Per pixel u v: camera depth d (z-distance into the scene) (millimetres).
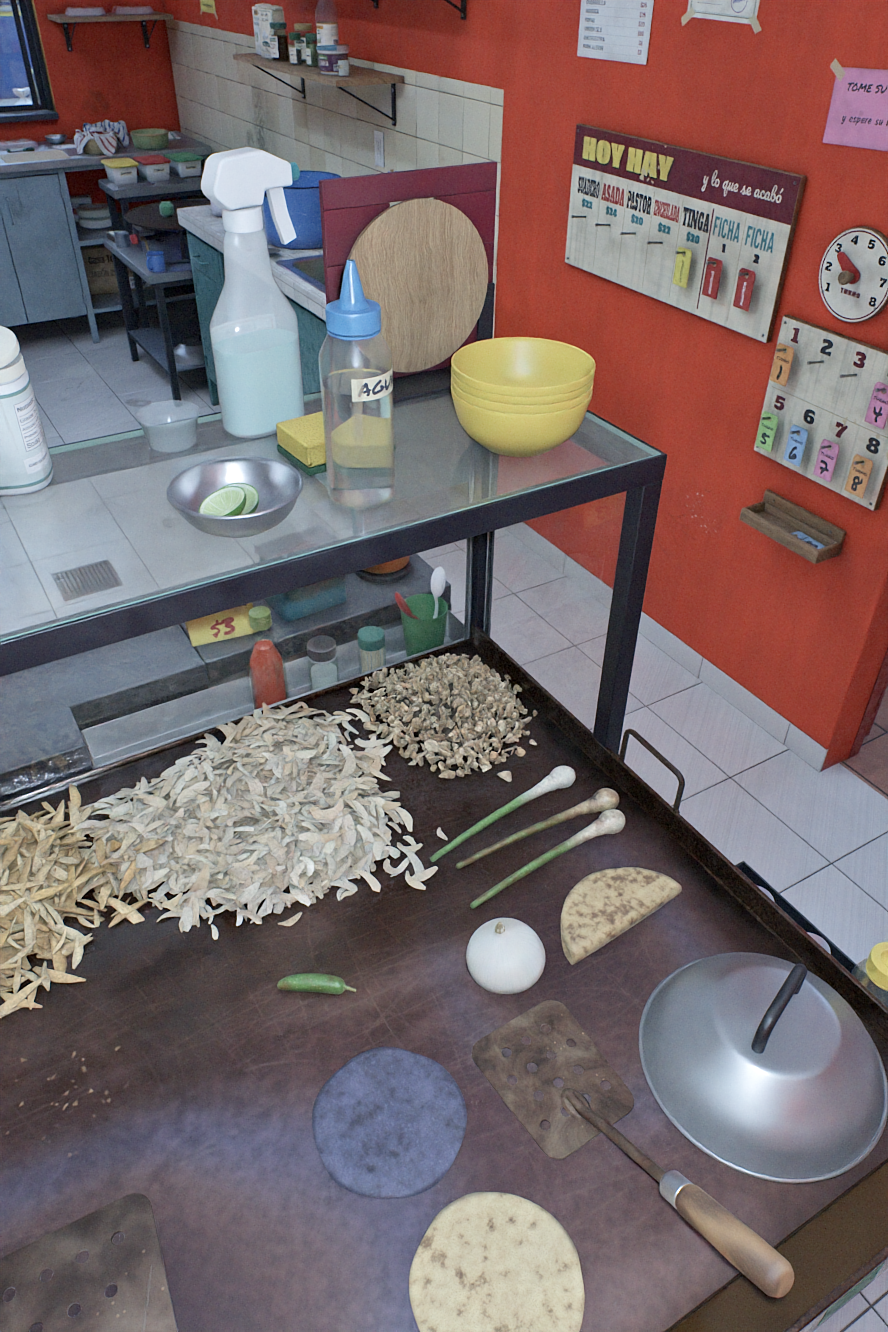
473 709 1215
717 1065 798
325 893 1003
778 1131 769
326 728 1202
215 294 3992
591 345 2851
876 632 2317
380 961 937
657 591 2936
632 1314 699
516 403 851
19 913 954
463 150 3102
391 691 1250
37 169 4603
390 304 1004
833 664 2415
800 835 2393
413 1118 811
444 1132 801
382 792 1121
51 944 941
